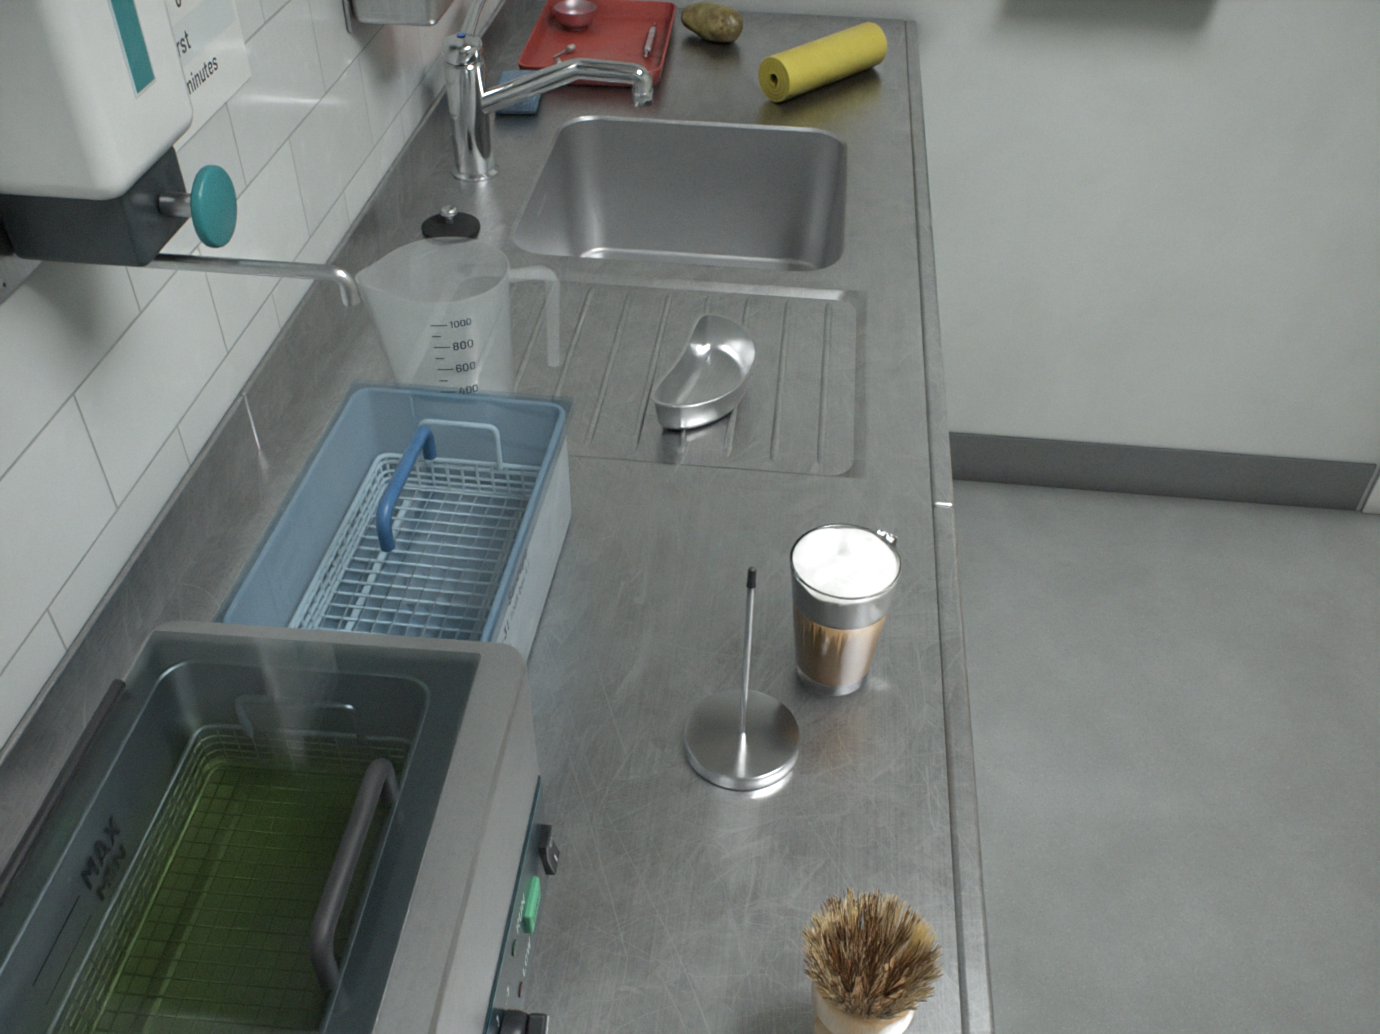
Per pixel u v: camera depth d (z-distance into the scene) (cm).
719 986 71.8
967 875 77.6
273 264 75.1
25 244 72.2
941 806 81.5
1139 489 246.9
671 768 83.6
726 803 81.5
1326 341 221.7
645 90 141.1
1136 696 207.6
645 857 78.3
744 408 116.1
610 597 95.9
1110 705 206.0
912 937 65.0
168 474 94.5
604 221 173.1
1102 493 247.8
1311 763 197.4
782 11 194.6
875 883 77.1
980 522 240.7
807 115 165.2
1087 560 232.8
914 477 107.5
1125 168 205.0
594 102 167.6
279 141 109.3
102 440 85.0
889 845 79.2
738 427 113.8
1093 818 189.0
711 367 120.3
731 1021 70.3
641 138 165.4
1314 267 212.7
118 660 88.5
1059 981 168.8
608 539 101.0
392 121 138.0
